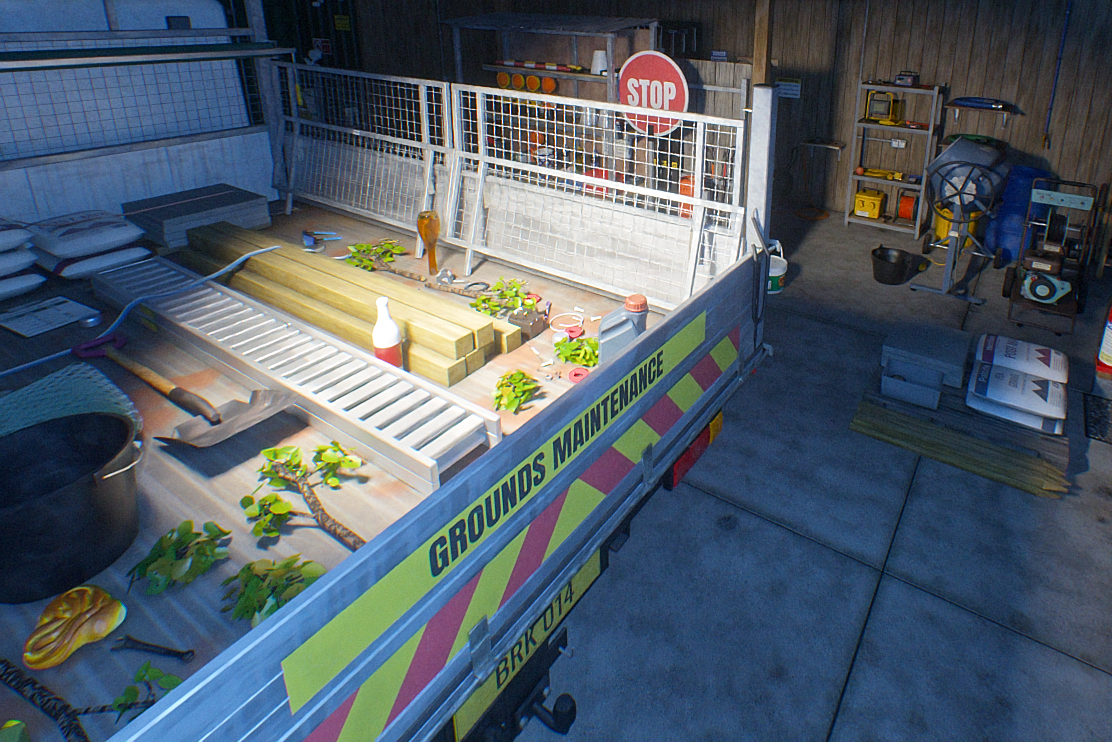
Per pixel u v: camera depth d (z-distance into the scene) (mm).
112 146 3040
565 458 1351
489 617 1214
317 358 1993
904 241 6133
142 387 1972
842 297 4926
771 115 2053
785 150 7117
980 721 2021
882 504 2891
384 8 6974
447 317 2151
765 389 3728
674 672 2143
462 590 1136
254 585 1290
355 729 975
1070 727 2011
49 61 2675
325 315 2304
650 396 1643
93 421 1454
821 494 2940
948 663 2197
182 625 1240
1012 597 2451
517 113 5309
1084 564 2606
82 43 3048
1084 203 4641
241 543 1427
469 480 1106
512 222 2843
